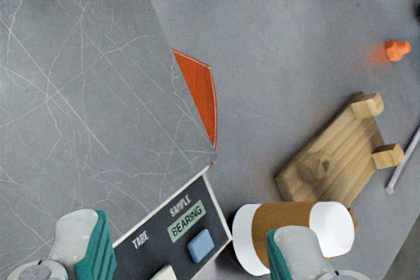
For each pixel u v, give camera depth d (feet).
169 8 2.308
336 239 1.927
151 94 1.725
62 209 1.421
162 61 1.794
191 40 2.339
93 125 1.555
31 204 1.371
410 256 9.589
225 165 2.260
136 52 1.734
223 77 2.403
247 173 2.330
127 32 1.734
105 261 0.605
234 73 2.457
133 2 1.786
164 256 1.726
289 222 1.996
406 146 3.308
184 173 1.719
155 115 1.711
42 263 0.566
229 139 2.318
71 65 1.566
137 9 1.789
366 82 3.200
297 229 0.619
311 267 0.567
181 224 1.803
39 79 1.487
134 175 1.596
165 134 1.715
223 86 2.387
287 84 2.690
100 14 1.685
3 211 1.321
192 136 1.785
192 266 1.785
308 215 1.969
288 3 2.896
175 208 1.808
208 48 2.393
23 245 1.328
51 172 1.432
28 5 1.531
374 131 3.005
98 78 1.613
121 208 1.536
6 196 1.336
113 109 1.615
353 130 2.867
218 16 2.497
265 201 2.354
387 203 2.989
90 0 1.676
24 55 1.479
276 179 2.423
